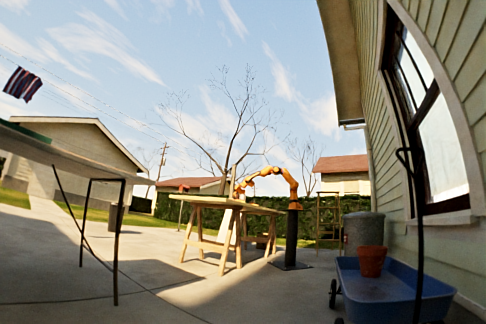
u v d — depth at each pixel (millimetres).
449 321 379
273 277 1664
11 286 390
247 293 1222
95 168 679
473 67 349
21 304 340
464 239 459
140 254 1823
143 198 12381
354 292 684
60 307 469
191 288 1189
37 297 439
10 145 462
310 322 790
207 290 1199
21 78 1054
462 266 421
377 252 868
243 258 2477
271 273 1804
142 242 2490
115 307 673
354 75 2819
